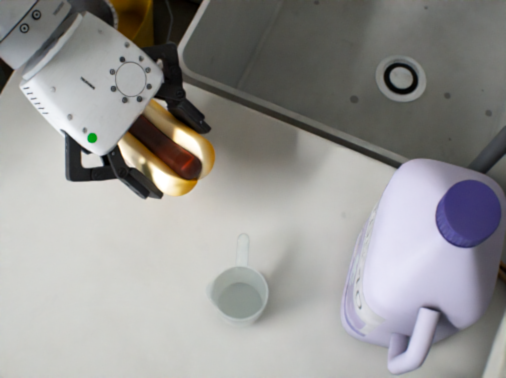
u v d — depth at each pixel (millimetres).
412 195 553
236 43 1124
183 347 723
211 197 775
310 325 732
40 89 602
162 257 753
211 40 997
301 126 885
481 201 492
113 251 754
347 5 1285
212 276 747
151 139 699
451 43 1264
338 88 1230
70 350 719
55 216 766
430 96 1228
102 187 777
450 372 716
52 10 588
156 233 762
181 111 683
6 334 722
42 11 582
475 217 488
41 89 603
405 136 1202
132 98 645
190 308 736
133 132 717
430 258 521
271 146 795
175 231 763
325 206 774
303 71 1239
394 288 540
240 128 802
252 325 731
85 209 769
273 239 761
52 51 591
